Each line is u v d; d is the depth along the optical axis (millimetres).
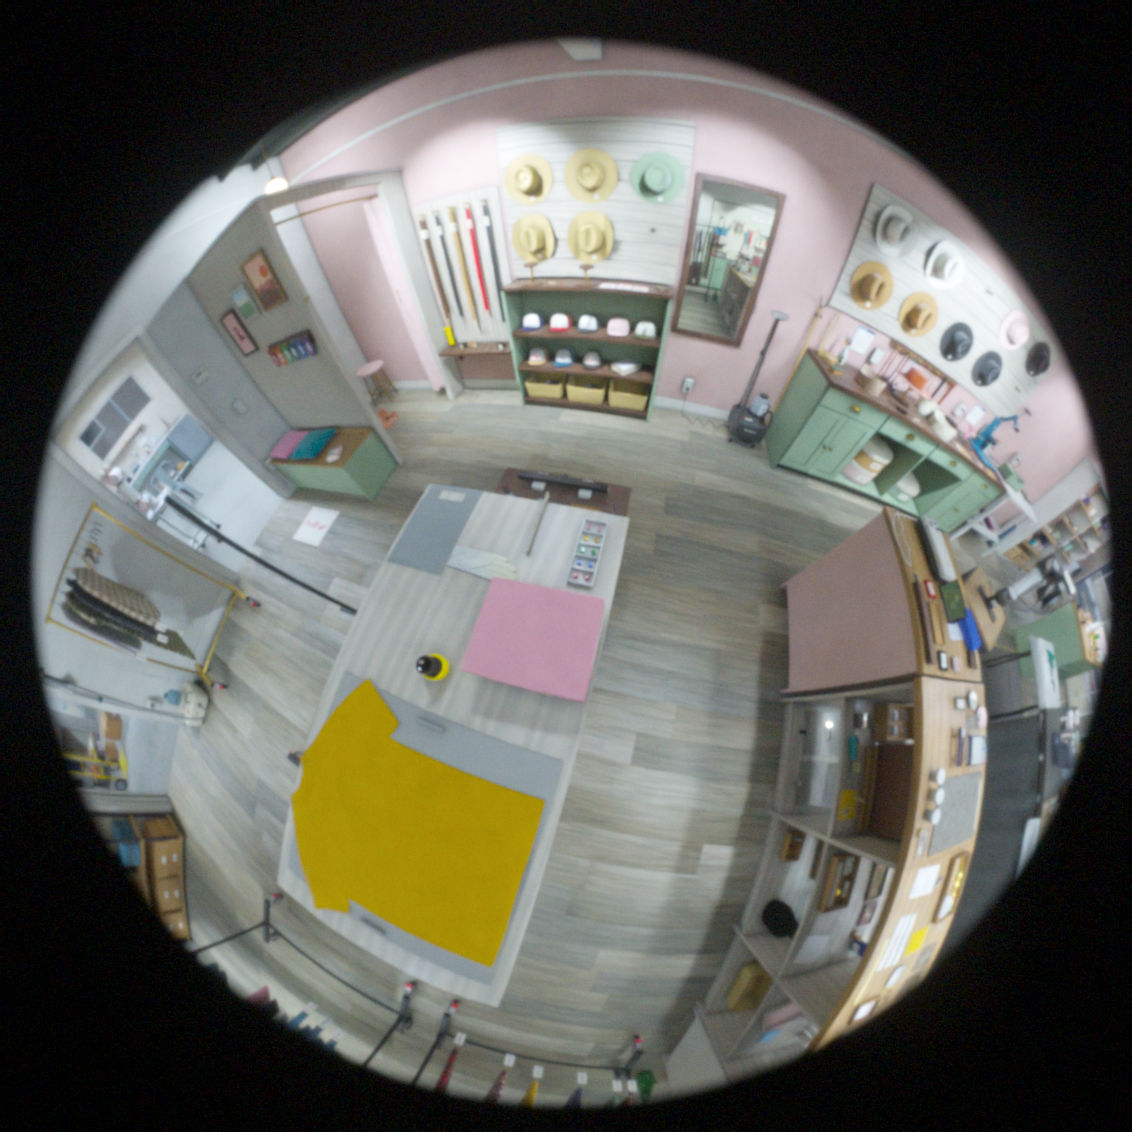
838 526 1895
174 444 2437
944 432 1130
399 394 2894
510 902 425
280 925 644
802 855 897
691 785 1228
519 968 769
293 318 1028
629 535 1886
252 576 1849
